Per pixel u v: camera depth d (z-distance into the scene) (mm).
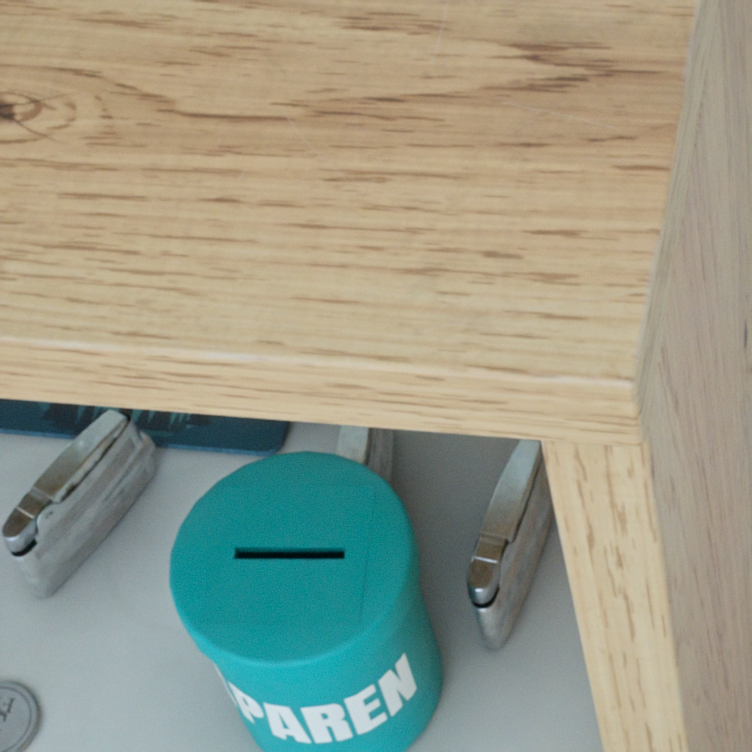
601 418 408
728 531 584
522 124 439
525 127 438
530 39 453
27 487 820
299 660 654
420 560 771
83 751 749
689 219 456
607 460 427
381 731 708
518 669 738
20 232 445
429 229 427
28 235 445
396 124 445
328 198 436
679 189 437
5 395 446
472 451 794
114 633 775
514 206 427
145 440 798
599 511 443
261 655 657
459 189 432
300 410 428
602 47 448
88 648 773
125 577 788
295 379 419
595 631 486
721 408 545
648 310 407
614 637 486
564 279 414
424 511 783
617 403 403
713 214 498
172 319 425
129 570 790
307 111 451
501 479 734
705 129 472
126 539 798
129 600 782
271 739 714
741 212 559
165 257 435
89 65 471
